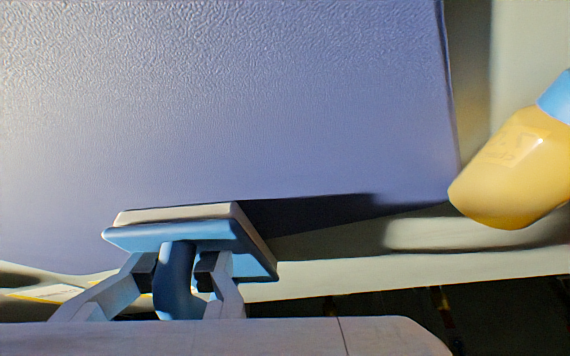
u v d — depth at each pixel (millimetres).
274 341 85
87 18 67
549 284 1395
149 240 133
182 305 122
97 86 83
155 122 94
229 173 119
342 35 70
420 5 65
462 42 75
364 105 89
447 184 126
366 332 88
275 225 160
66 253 196
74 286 281
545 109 77
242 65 77
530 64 81
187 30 69
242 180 123
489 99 91
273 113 91
